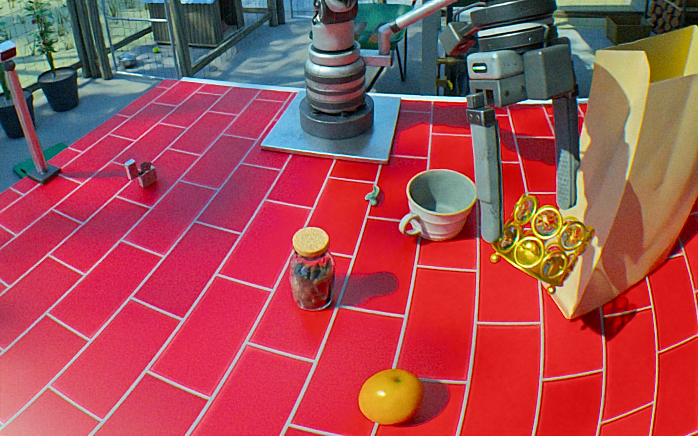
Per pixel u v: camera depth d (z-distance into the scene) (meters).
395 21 0.848
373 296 0.473
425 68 1.846
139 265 0.578
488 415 0.244
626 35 2.749
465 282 0.456
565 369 0.256
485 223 0.255
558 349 0.291
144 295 0.516
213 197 0.741
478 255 0.497
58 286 0.526
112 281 0.543
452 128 0.846
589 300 0.314
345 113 0.866
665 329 0.202
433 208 0.613
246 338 0.434
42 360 0.385
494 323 0.374
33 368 0.369
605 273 0.307
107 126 1.054
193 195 0.752
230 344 0.426
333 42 0.853
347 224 0.626
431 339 0.382
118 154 0.915
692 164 0.274
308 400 0.332
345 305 0.467
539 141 0.722
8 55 0.765
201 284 0.535
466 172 0.692
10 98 2.788
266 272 0.548
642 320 0.250
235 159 0.861
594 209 0.335
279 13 4.793
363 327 0.426
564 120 0.265
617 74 0.332
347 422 0.293
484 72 0.268
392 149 0.815
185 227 0.664
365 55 0.889
